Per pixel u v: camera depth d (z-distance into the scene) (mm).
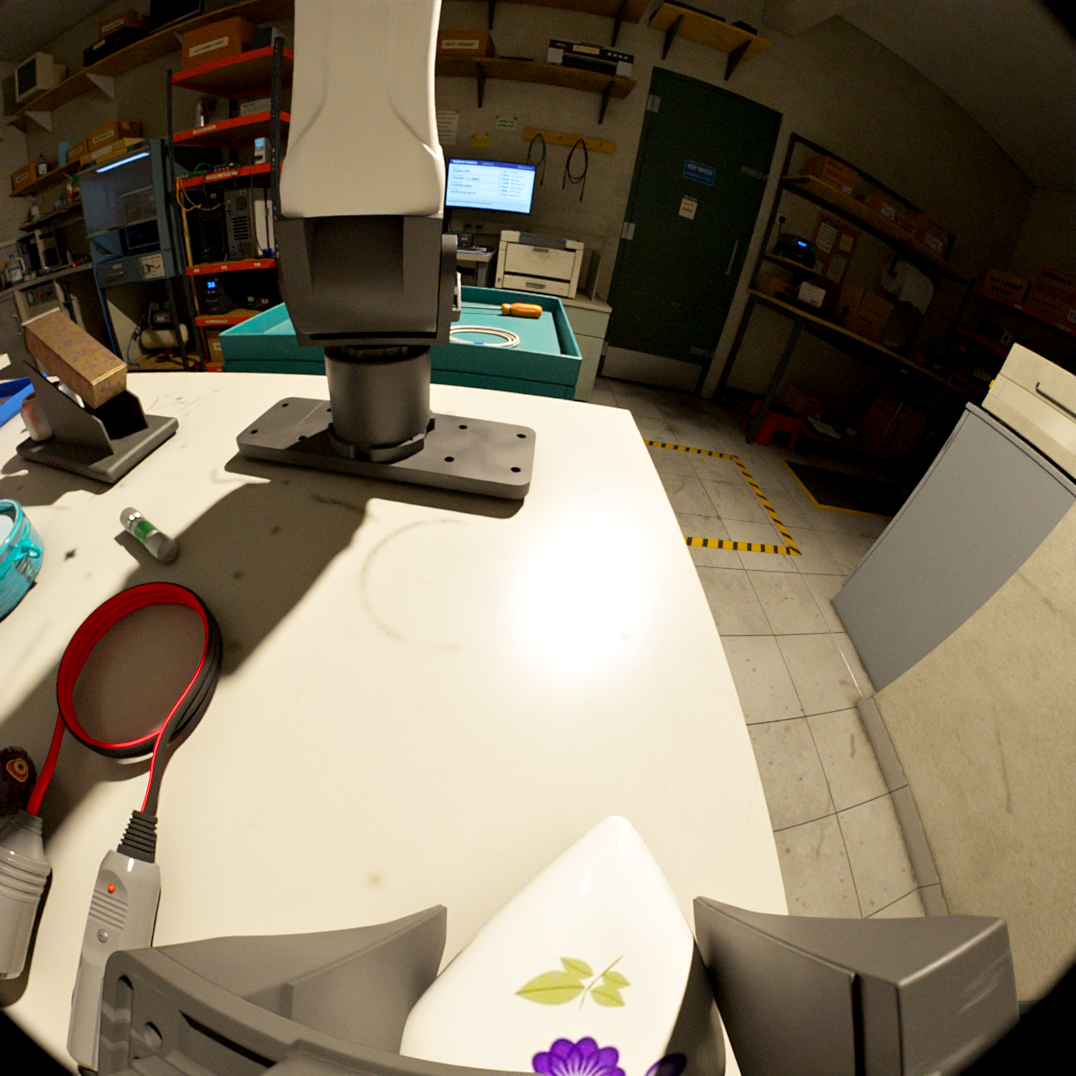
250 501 200
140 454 206
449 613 166
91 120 1162
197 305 1862
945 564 774
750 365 2537
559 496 240
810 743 819
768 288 2015
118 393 191
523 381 433
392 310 155
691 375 2628
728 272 2092
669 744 129
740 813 106
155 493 191
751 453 2133
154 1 701
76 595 126
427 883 85
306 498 209
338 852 87
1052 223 1001
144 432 216
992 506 631
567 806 109
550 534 213
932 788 547
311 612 154
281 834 86
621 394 2494
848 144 1435
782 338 2376
